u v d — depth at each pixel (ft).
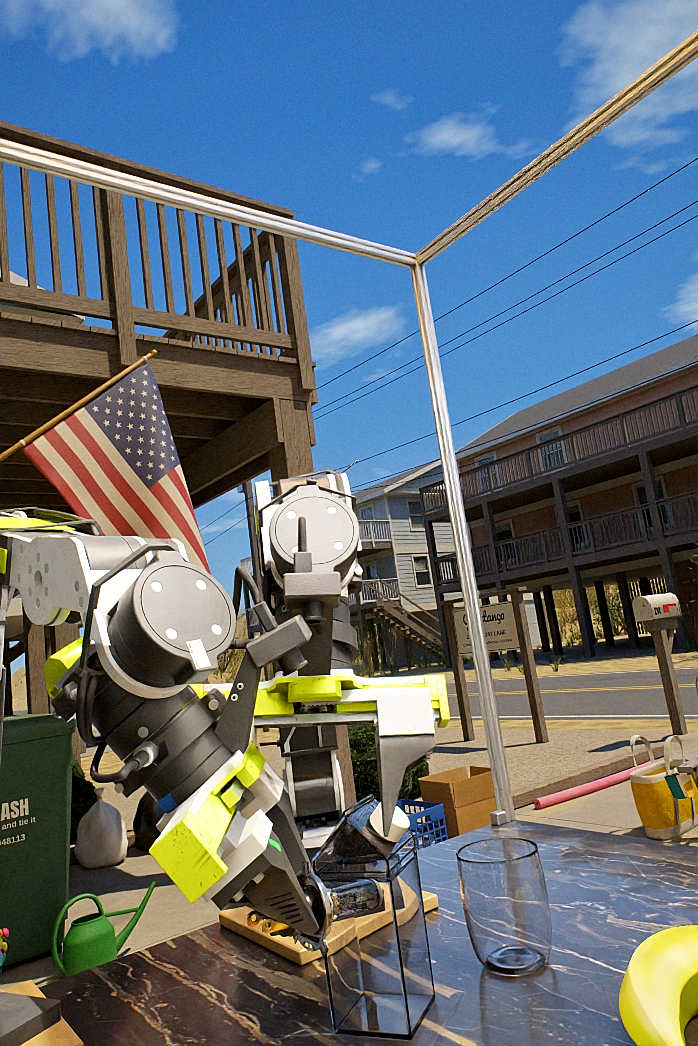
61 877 10.818
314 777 2.830
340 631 1.715
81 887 14.077
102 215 13.298
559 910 2.628
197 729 1.373
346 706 1.681
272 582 1.787
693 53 3.101
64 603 1.383
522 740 24.744
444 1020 1.985
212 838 1.199
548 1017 1.933
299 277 15.669
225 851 1.241
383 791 1.581
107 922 10.054
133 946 10.613
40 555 1.467
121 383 11.253
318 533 1.626
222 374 14.136
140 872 14.555
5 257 12.067
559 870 3.046
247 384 14.431
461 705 26.486
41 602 1.457
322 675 1.647
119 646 1.279
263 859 1.249
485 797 13.438
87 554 1.470
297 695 1.618
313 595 1.484
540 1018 1.933
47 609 1.436
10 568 1.617
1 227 12.141
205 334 14.087
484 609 25.750
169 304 13.715
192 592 1.322
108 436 10.968
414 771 17.784
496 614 25.312
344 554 1.602
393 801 1.576
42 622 1.450
